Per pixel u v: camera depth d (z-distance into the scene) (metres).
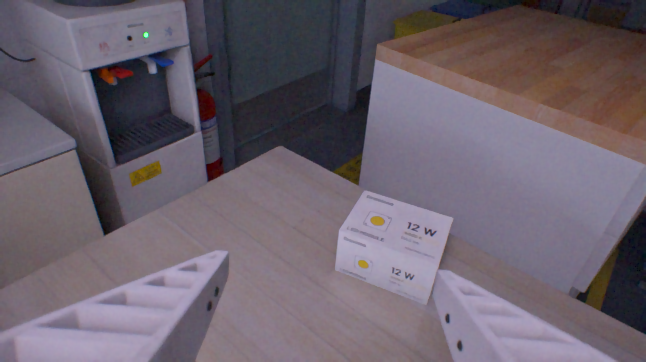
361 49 2.633
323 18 2.466
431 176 1.074
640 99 0.859
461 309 0.118
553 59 1.032
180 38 1.174
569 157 0.810
